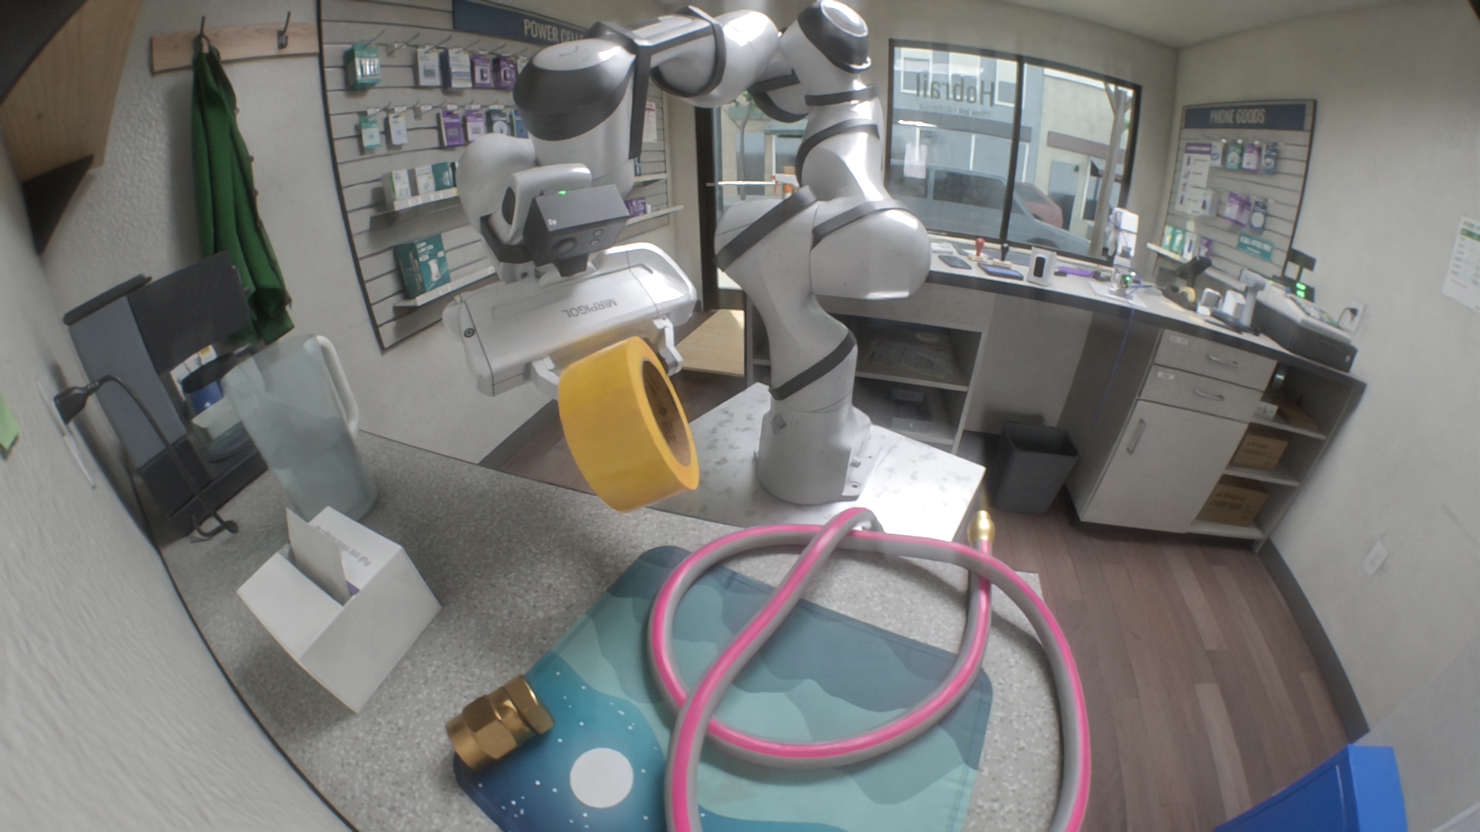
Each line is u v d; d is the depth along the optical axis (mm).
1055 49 1845
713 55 398
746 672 272
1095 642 1074
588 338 326
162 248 501
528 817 184
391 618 256
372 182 1055
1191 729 740
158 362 276
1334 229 735
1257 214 1170
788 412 574
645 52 317
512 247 316
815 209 454
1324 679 625
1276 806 332
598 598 323
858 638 290
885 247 428
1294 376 1051
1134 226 983
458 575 335
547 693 254
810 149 487
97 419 344
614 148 357
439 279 1292
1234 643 907
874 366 1464
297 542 249
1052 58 1887
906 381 1399
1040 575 1332
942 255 1284
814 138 484
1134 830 583
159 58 296
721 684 235
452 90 1209
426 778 192
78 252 289
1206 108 1372
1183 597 1125
